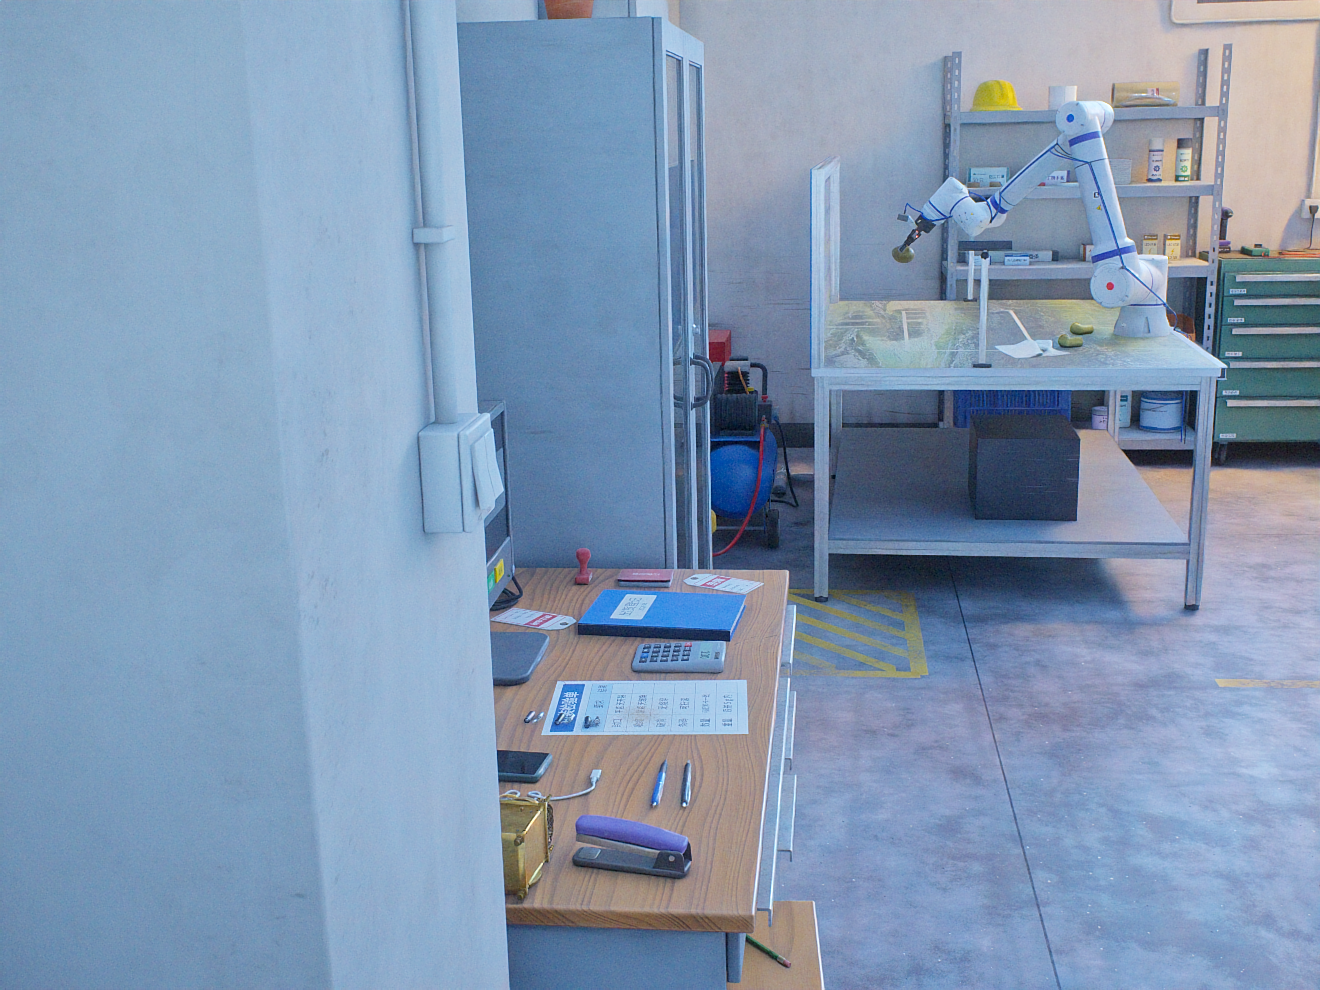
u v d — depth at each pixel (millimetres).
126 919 1008
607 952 1669
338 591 1012
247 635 945
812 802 3586
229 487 922
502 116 2760
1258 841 3340
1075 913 3057
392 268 1132
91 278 898
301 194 938
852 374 4864
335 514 1005
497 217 2807
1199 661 4449
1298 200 6965
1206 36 6835
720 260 7338
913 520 5204
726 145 7198
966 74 6993
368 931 1081
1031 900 3112
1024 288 7206
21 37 867
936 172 7119
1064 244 7134
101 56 864
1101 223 5243
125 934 1011
